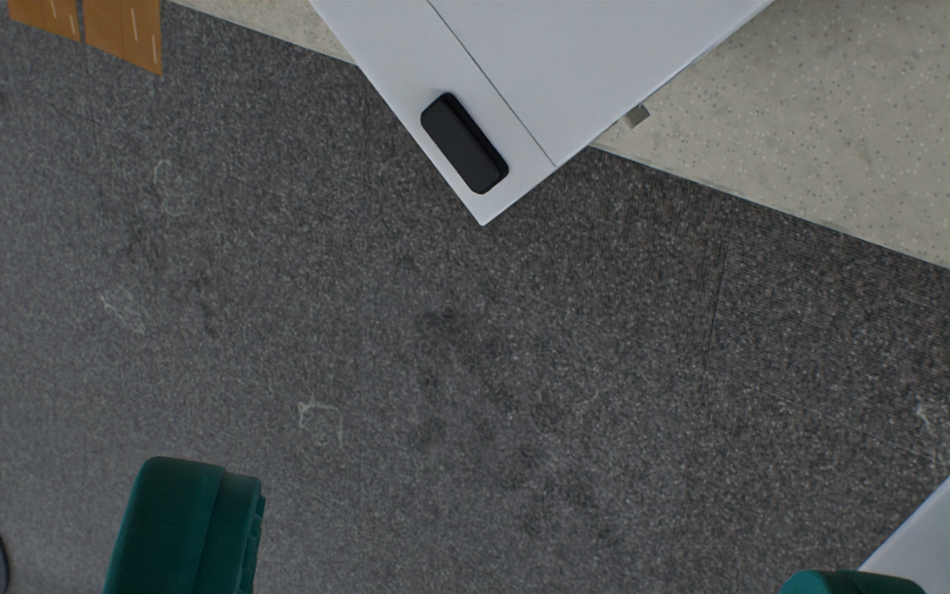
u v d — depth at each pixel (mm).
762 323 1555
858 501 1592
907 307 1445
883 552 626
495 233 1715
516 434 1856
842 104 446
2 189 2266
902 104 435
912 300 1438
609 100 318
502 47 328
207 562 113
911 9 420
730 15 292
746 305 1556
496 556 1993
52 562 2757
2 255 2355
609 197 1593
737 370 1604
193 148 1957
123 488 2479
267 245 1963
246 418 2178
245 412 2172
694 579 1794
